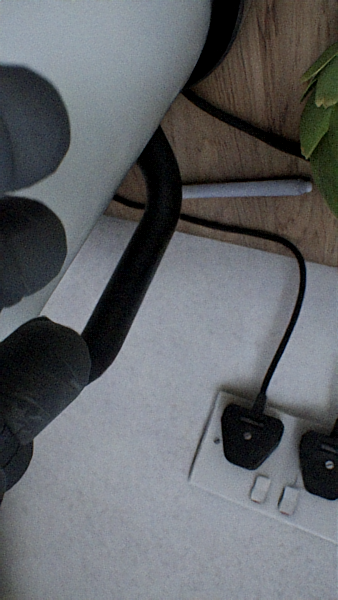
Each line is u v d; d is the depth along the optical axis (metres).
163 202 0.288
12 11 0.140
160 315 0.493
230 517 0.405
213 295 0.487
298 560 0.380
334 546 0.378
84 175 0.171
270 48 0.257
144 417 0.457
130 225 0.545
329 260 0.452
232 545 0.396
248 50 0.264
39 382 0.087
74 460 0.457
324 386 0.428
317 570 0.374
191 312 0.486
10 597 0.422
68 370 0.090
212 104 0.316
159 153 0.276
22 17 0.142
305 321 0.454
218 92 0.303
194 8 0.193
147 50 0.177
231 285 0.487
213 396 0.448
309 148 0.204
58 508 0.443
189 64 0.214
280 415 0.415
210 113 0.315
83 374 0.093
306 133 0.205
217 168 0.382
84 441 0.462
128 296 0.270
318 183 0.217
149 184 0.290
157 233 0.284
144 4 0.169
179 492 0.423
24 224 0.079
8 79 0.060
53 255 0.083
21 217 0.080
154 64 0.183
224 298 0.483
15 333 0.094
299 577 0.375
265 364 0.448
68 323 0.516
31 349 0.089
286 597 0.372
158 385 0.465
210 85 0.300
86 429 0.466
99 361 0.256
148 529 0.417
